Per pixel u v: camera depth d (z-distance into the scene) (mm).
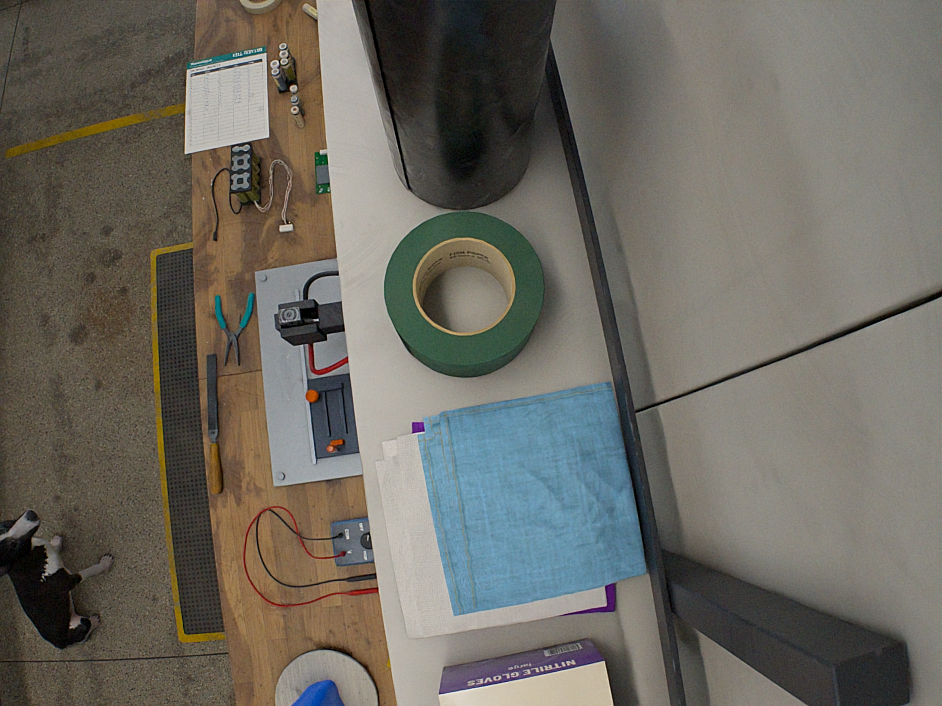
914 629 233
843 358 273
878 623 260
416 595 484
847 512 283
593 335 537
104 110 2413
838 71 237
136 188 2330
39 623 1728
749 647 317
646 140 491
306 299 1112
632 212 561
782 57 277
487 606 478
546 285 546
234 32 1450
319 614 1163
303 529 1198
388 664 1135
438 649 481
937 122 188
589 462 501
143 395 2152
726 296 393
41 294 2234
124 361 2179
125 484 2082
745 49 309
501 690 414
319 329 1021
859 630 261
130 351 2187
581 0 592
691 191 421
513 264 482
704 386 474
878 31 206
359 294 544
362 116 582
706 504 481
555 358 532
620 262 628
